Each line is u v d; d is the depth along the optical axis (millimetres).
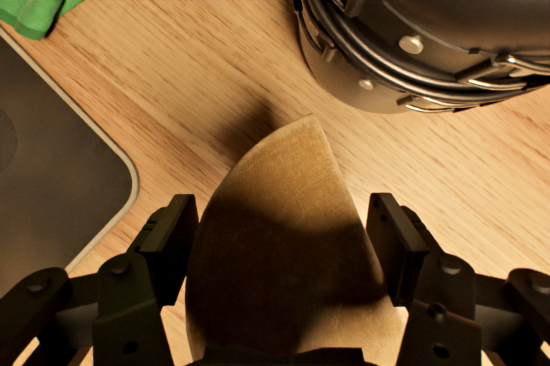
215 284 99
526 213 210
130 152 220
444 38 77
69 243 226
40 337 74
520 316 68
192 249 101
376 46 102
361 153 212
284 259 100
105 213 222
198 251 101
